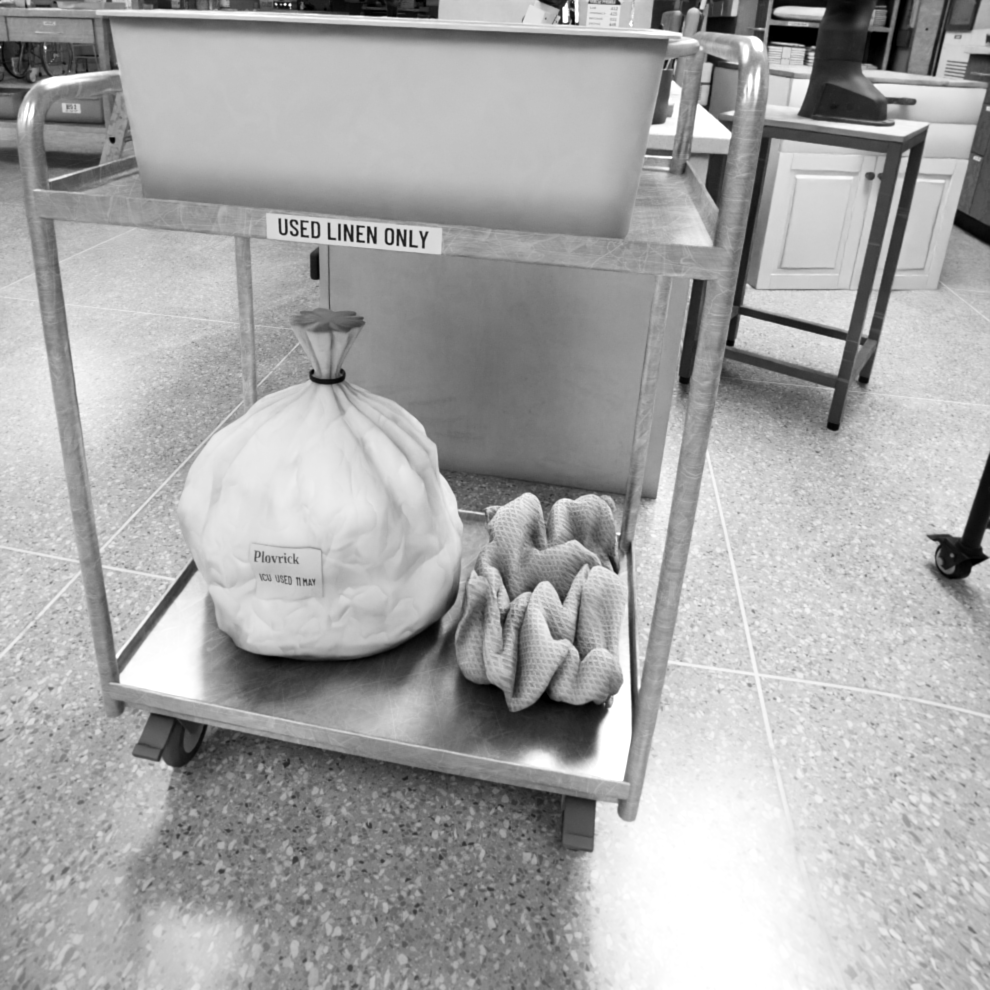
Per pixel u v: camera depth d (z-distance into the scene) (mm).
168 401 1939
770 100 2827
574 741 866
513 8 2424
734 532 1524
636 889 879
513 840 927
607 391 1561
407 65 626
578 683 865
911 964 861
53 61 9550
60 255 3009
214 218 671
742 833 945
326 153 668
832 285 2968
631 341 1517
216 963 807
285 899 856
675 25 3628
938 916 900
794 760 1042
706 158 1379
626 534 1176
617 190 640
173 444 1751
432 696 919
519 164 640
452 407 1639
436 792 984
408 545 921
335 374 943
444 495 1041
